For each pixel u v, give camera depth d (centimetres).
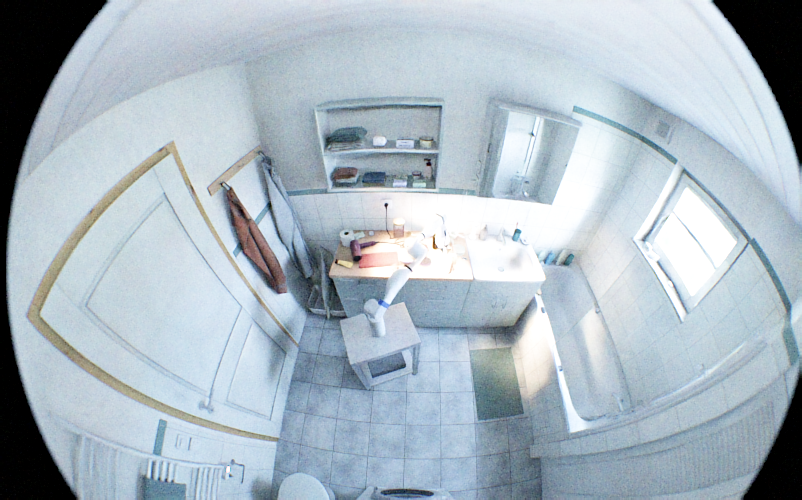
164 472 37.3
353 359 139.7
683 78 18.7
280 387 172.6
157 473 33.2
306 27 56.4
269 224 166.5
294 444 154.2
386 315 161.9
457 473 144.0
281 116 126.8
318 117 115.9
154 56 17.4
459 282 175.2
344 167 155.0
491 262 198.1
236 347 122.7
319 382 195.8
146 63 17.4
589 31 30.1
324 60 101.5
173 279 75.7
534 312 196.0
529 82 106.5
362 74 110.6
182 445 59.5
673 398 46.3
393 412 180.9
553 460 121.1
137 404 43.1
